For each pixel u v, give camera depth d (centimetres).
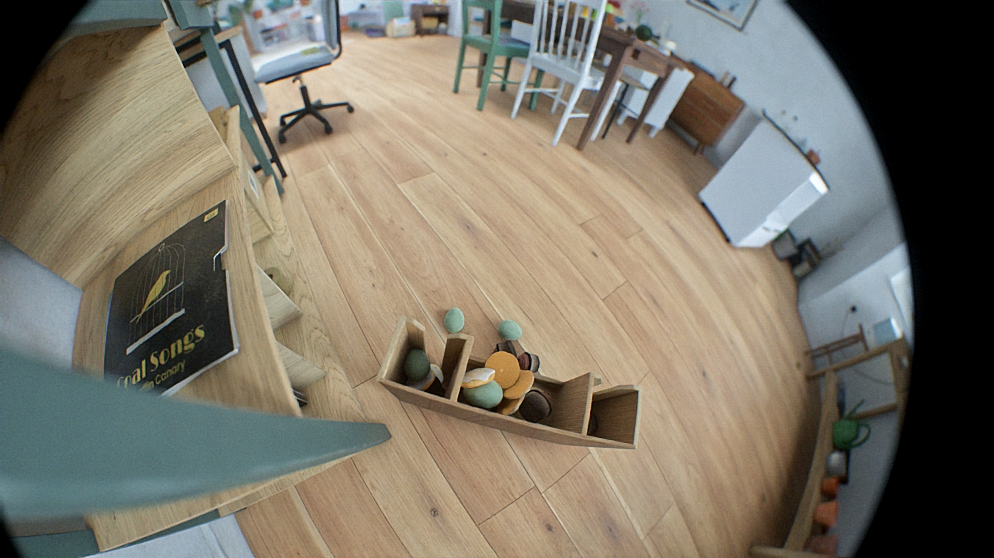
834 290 58.3
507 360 50.7
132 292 27.3
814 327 78.1
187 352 24.3
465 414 48.8
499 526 57.4
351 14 264.3
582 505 58.9
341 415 56.6
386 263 86.6
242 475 10.3
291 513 56.0
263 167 85.0
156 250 30.6
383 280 84.0
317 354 61.8
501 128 127.5
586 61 74.9
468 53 212.4
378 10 235.7
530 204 100.9
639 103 131.4
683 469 60.7
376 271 85.3
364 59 197.1
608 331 79.7
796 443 57.1
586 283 86.7
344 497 59.2
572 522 57.1
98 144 15.7
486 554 54.2
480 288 84.0
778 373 73.8
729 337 81.0
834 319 59.4
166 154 27.5
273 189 86.0
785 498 46.6
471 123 128.1
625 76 103.4
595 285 86.6
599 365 75.1
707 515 52.6
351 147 115.3
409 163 109.1
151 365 23.2
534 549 54.4
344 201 98.4
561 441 53.9
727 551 44.3
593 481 61.5
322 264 86.1
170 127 24.4
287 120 134.2
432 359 74.7
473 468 63.6
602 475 62.1
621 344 78.1
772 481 52.3
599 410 52.5
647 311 83.6
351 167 107.9
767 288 97.3
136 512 16.2
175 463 6.5
